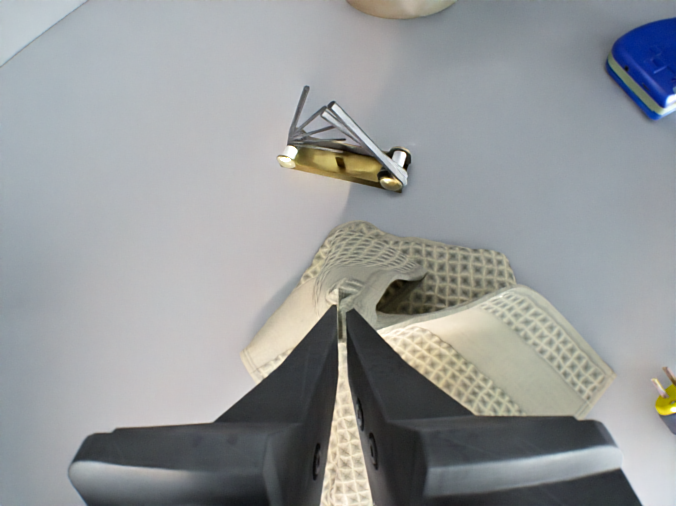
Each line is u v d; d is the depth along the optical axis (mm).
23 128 454
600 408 251
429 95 355
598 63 339
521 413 258
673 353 252
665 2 352
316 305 206
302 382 83
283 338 295
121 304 341
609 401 252
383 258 240
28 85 486
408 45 379
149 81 428
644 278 273
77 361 331
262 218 343
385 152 329
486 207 313
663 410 223
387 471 72
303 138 342
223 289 328
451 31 377
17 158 436
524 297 252
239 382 302
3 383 338
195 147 381
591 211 297
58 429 313
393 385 81
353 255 243
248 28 426
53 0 499
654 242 279
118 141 405
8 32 495
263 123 376
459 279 280
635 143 307
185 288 334
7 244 393
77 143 419
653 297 267
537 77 344
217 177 365
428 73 363
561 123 325
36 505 293
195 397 303
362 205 331
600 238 289
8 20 482
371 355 93
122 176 387
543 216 302
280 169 355
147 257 351
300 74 388
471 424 53
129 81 435
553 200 305
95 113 429
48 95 465
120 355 325
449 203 319
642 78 294
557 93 335
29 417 322
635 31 307
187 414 300
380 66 375
